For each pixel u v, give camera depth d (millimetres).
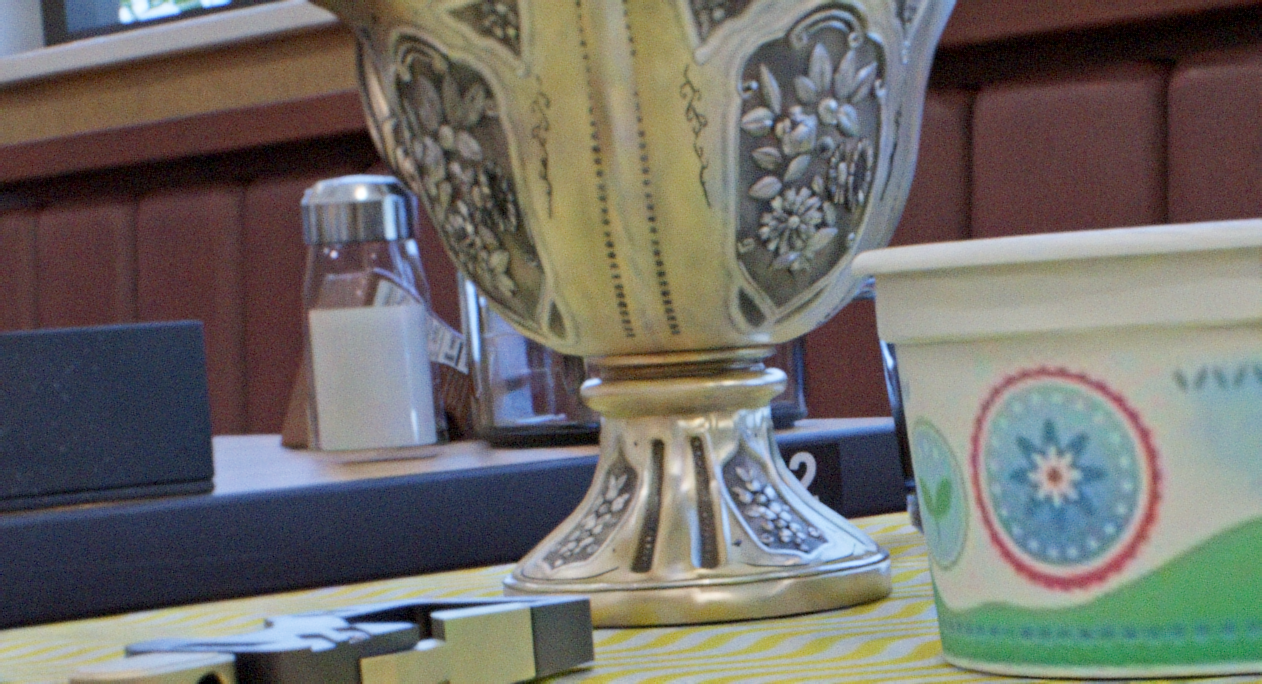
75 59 2465
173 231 2300
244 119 2206
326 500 908
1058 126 1695
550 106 394
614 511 420
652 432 420
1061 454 319
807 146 399
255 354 2233
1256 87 1600
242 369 2262
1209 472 315
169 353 879
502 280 410
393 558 925
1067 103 1690
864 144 406
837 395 1821
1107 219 1673
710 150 394
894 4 403
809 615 413
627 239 398
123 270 2357
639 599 408
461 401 1168
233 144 2219
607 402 421
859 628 392
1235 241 306
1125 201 1665
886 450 1067
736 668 357
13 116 2587
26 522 841
